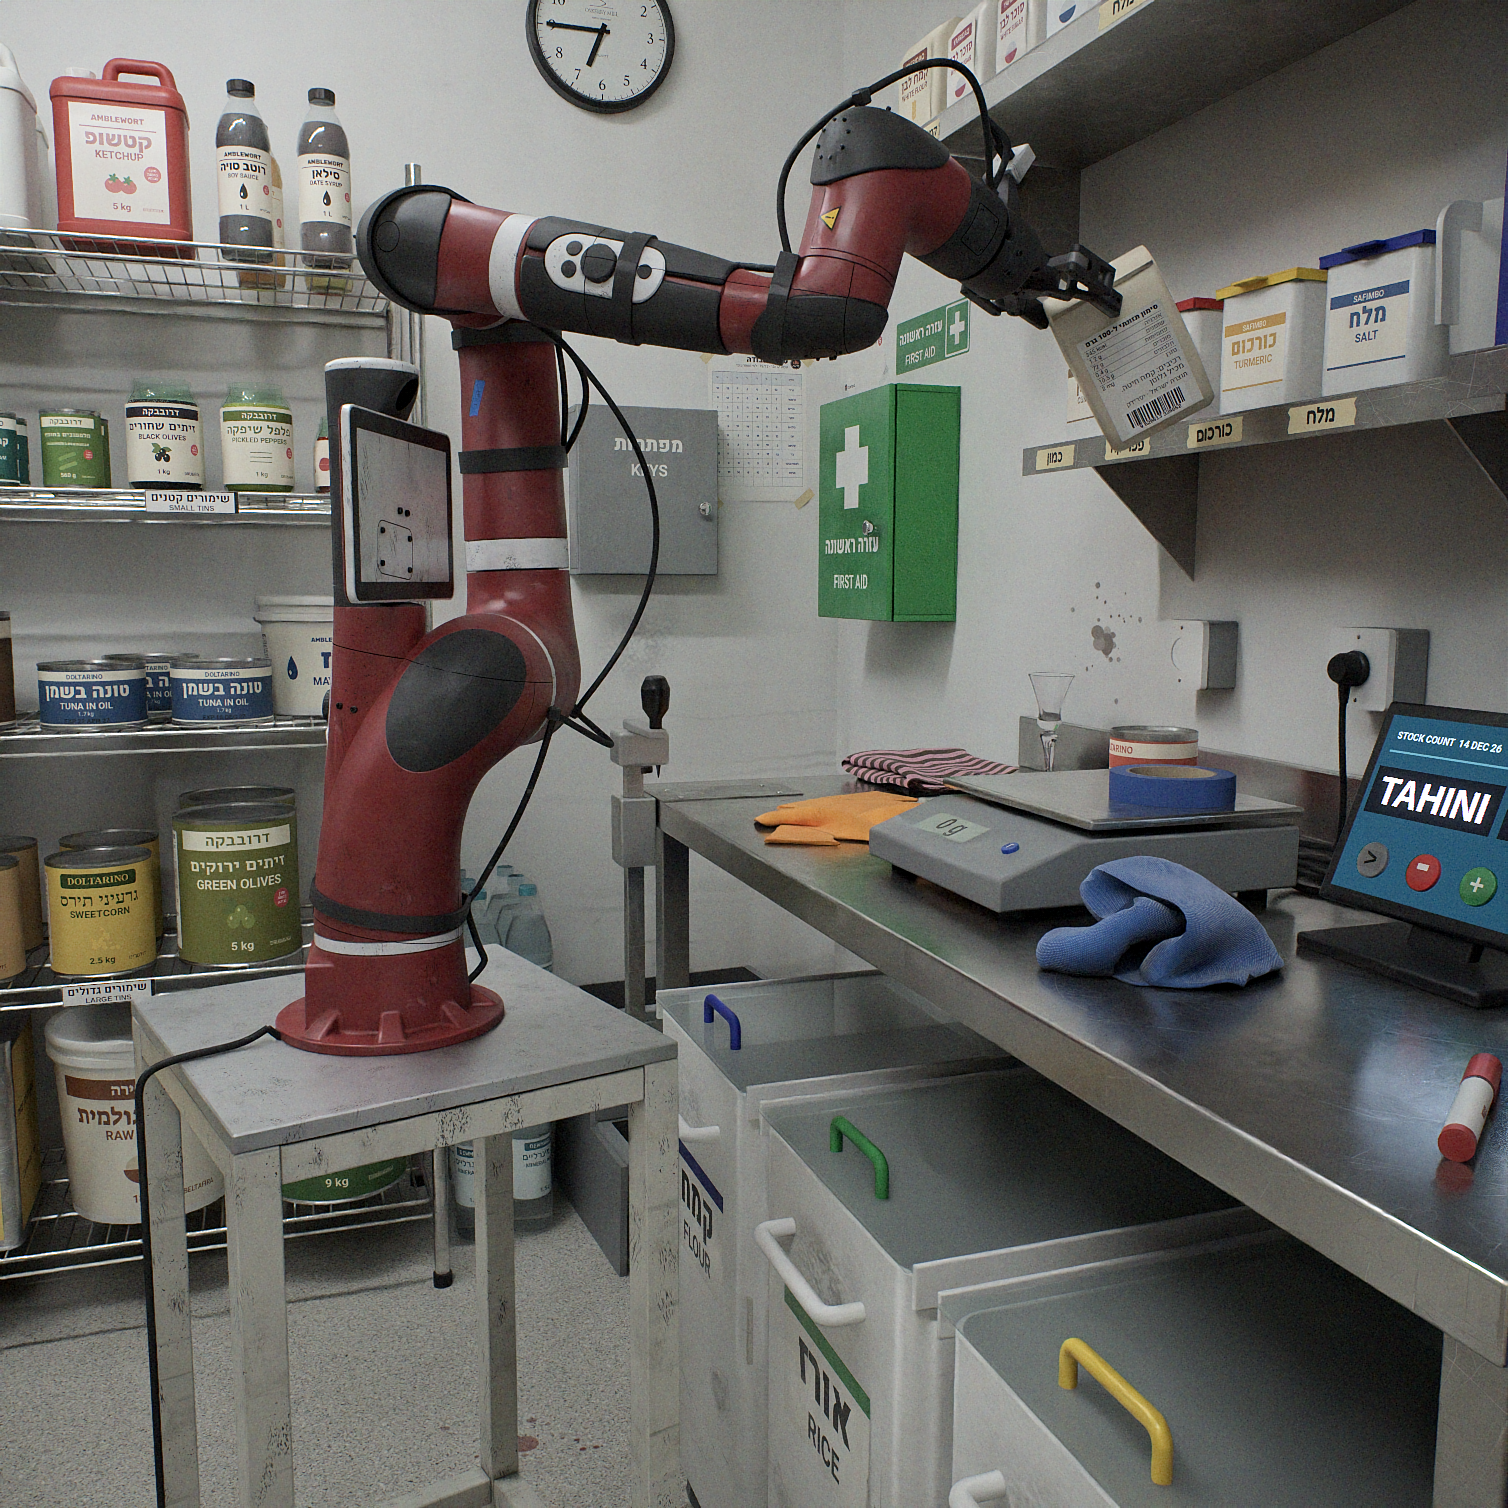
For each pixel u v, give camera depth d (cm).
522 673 125.5
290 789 248.5
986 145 121.7
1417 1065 83.3
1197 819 120.9
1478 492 136.0
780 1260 120.3
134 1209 221.2
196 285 229.4
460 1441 192.1
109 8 233.9
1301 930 115.7
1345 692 144.1
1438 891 104.6
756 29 270.9
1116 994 97.5
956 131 181.9
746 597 284.1
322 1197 228.9
